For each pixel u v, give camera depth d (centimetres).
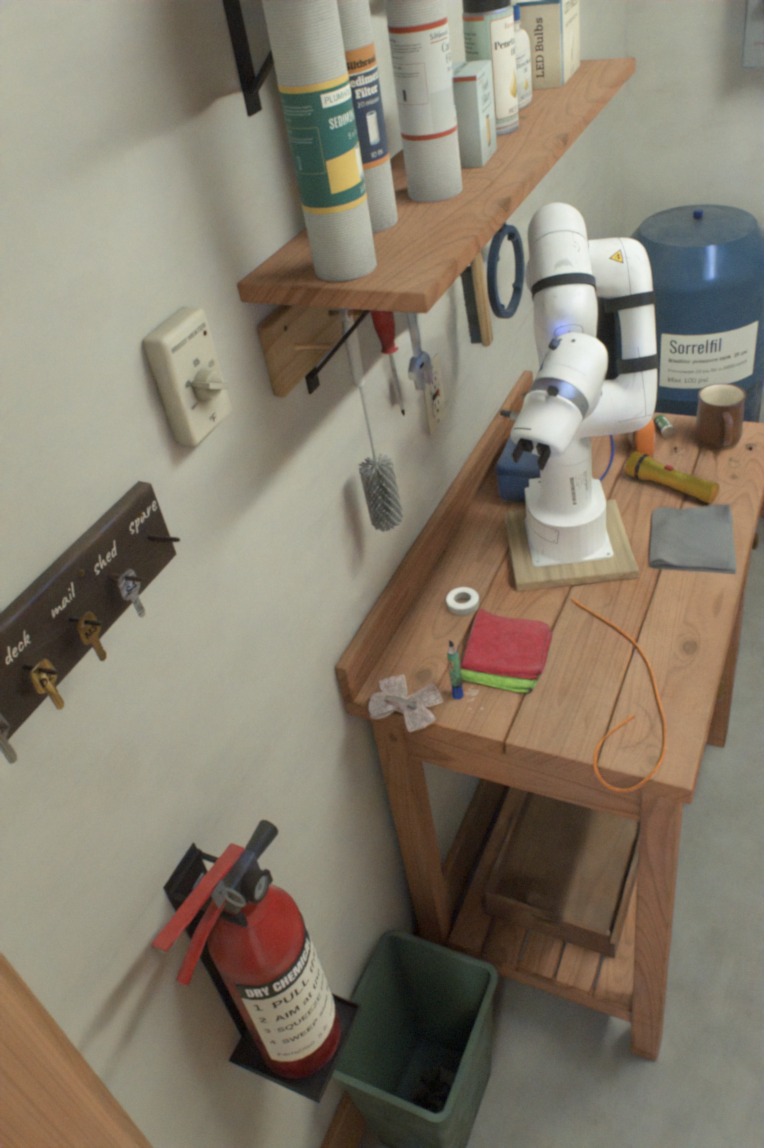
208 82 87.5
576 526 144.7
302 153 85.4
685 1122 163.0
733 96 220.8
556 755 122.7
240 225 95.6
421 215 104.2
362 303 91.2
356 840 149.3
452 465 162.0
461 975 159.4
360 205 89.2
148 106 80.8
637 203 245.4
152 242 84.0
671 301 214.7
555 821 194.5
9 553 74.6
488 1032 160.7
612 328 258.3
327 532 123.6
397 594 143.3
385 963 162.2
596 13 197.4
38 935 84.7
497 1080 172.7
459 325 154.7
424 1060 176.7
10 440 72.9
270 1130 136.8
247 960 101.2
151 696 94.5
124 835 94.0
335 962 149.3
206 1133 119.3
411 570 146.9
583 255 121.4
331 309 111.7
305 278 94.6
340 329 114.4
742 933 187.4
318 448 117.8
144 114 80.5
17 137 69.0
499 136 123.5
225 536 102.0
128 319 82.8
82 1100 45.6
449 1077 169.3
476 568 154.3
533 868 186.8
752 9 201.5
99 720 87.7
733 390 169.2
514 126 123.8
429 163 104.3
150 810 97.4
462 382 160.1
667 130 231.4
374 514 127.0
